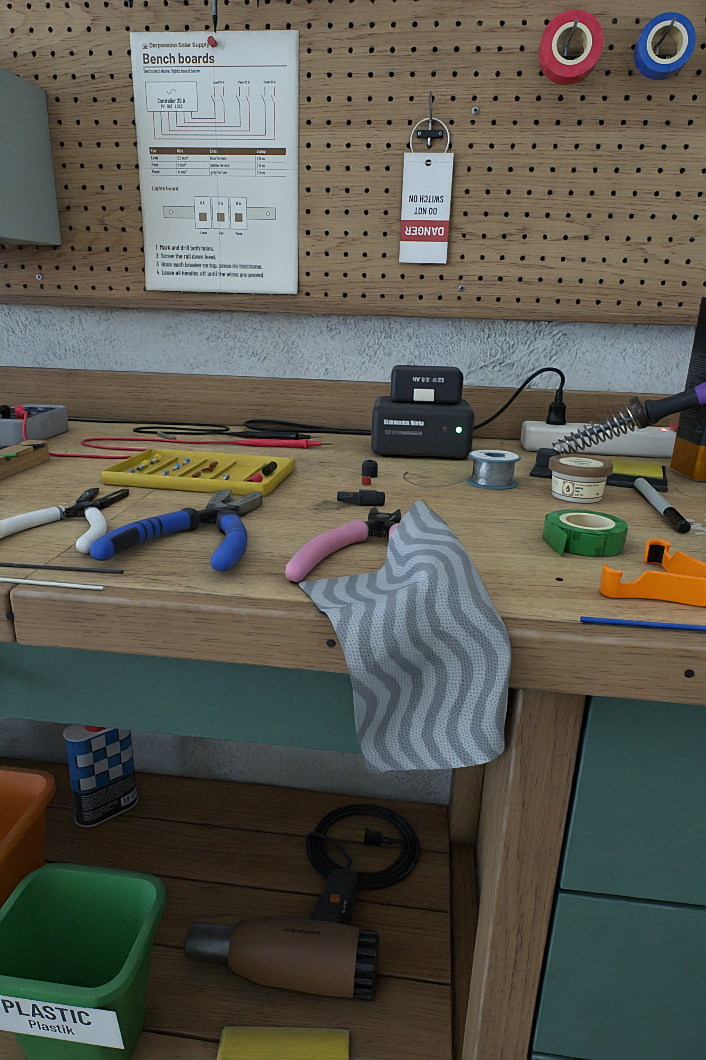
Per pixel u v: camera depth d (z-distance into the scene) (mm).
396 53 803
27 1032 700
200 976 856
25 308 982
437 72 804
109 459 770
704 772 470
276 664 427
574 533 518
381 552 515
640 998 544
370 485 695
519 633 400
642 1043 559
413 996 839
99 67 847
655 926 518
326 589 444
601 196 825
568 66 748
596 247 843
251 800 1154
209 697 501
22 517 534
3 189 794
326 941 825
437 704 402
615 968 537
